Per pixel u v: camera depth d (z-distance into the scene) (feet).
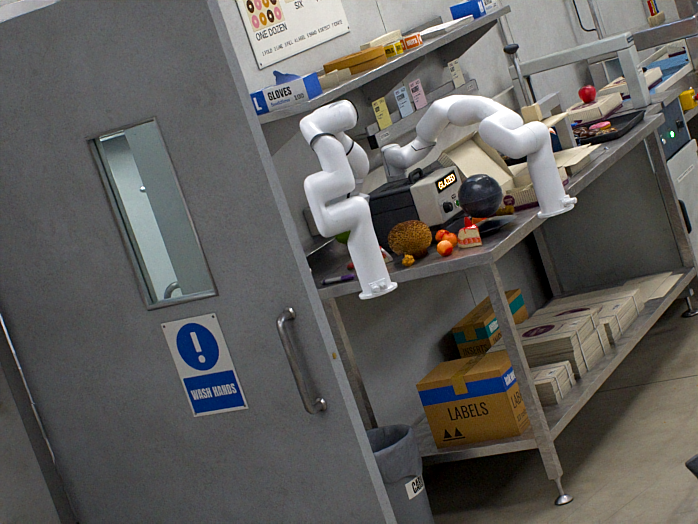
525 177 20.773
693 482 18.058
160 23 13.407
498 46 25.808
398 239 18.769
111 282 14.512
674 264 24.209
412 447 18.513
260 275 13.704
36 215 14.694
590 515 18.104
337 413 13.760
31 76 14.230
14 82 14.342
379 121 21.187
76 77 13.996
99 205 14.308
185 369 14.400
